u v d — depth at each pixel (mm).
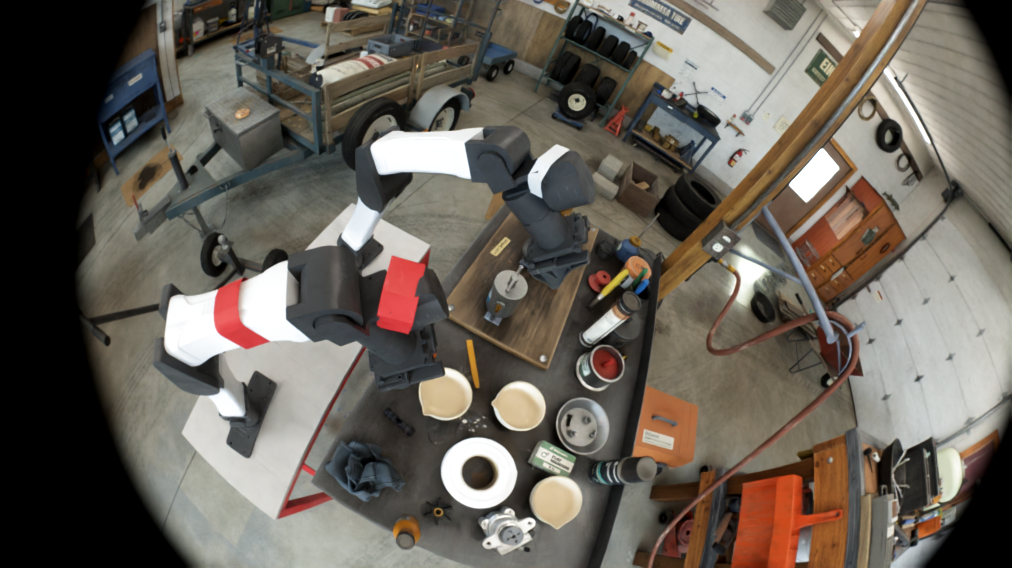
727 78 3599
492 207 2313
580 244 454
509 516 470
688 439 1265
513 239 996
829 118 595
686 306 2542
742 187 890
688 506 886
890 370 2510
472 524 471
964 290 1560
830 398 2711
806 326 3183
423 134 401
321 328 206
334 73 1602
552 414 711
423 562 805
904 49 1327
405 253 816
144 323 594
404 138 400
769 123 3755
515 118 3379
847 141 3287
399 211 1933
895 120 2588
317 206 1657
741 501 839
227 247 920
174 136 1182
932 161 2460
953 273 1834
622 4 3394
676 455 1189
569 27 3441
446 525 450
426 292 276
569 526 535
